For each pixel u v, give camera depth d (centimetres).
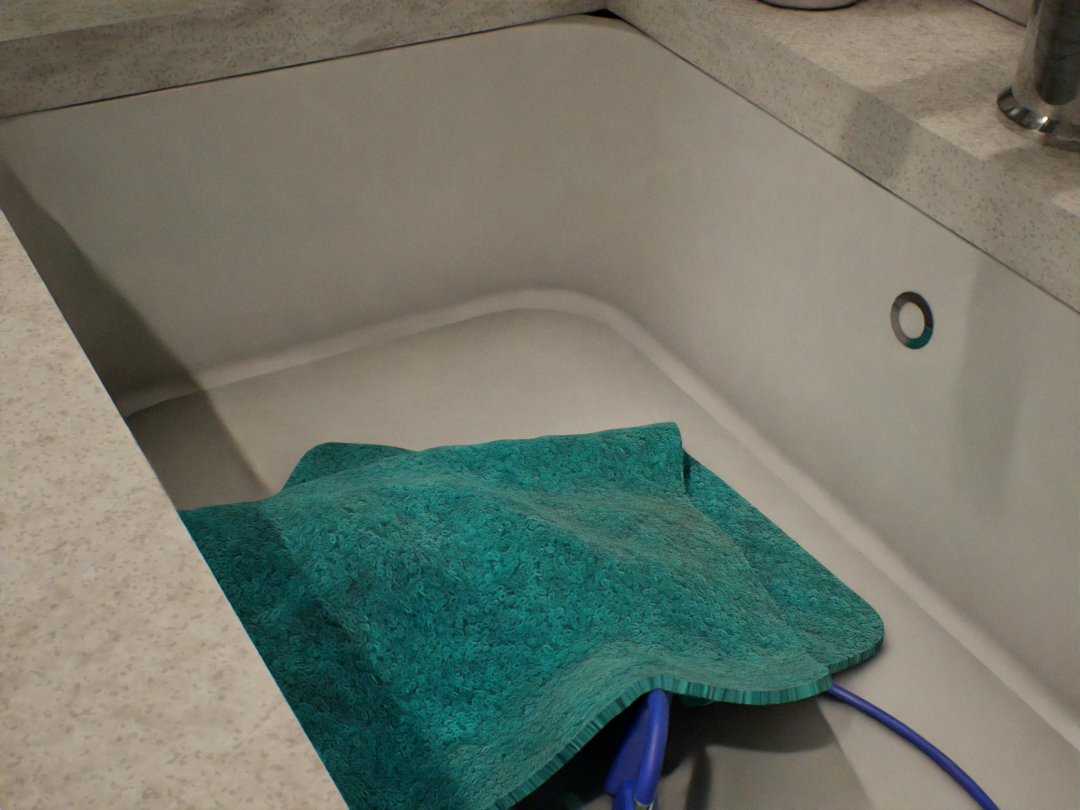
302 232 66.1
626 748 46.5
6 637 31.0
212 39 60.0
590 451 59.9
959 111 53.9
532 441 59.6
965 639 55.3
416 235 69.2
